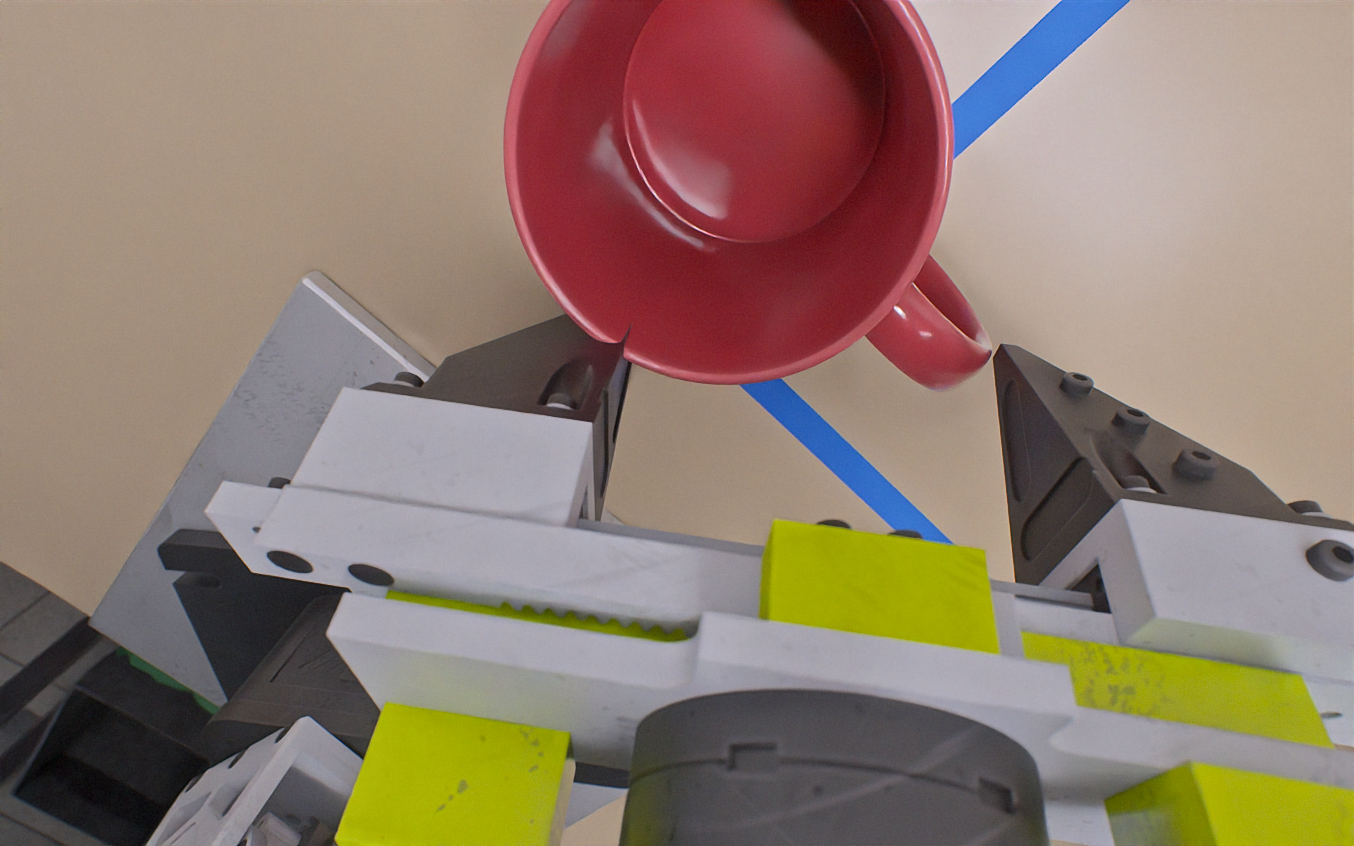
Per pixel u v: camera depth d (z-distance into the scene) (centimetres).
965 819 8.0
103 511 34.7
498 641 9.7
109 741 136.1
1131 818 9.8
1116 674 10.8
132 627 37.0
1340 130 19.5
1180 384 23.4
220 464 30.5
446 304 26.3
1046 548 13.9
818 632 8.8
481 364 13.7
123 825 130.5
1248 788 8.7
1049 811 11.1
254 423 29.1
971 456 25.9
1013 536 15.3
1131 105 19.9
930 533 27.7
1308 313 21.8
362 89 23.0
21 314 29.6
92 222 27.0
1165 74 19.4
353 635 9.6
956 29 19.7
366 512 10.7
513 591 10.2
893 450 26.2
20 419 32.5
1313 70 19.0
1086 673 10.8
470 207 24.4
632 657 9.7
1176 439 14.0
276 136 24.2
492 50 21.8
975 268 22.7
